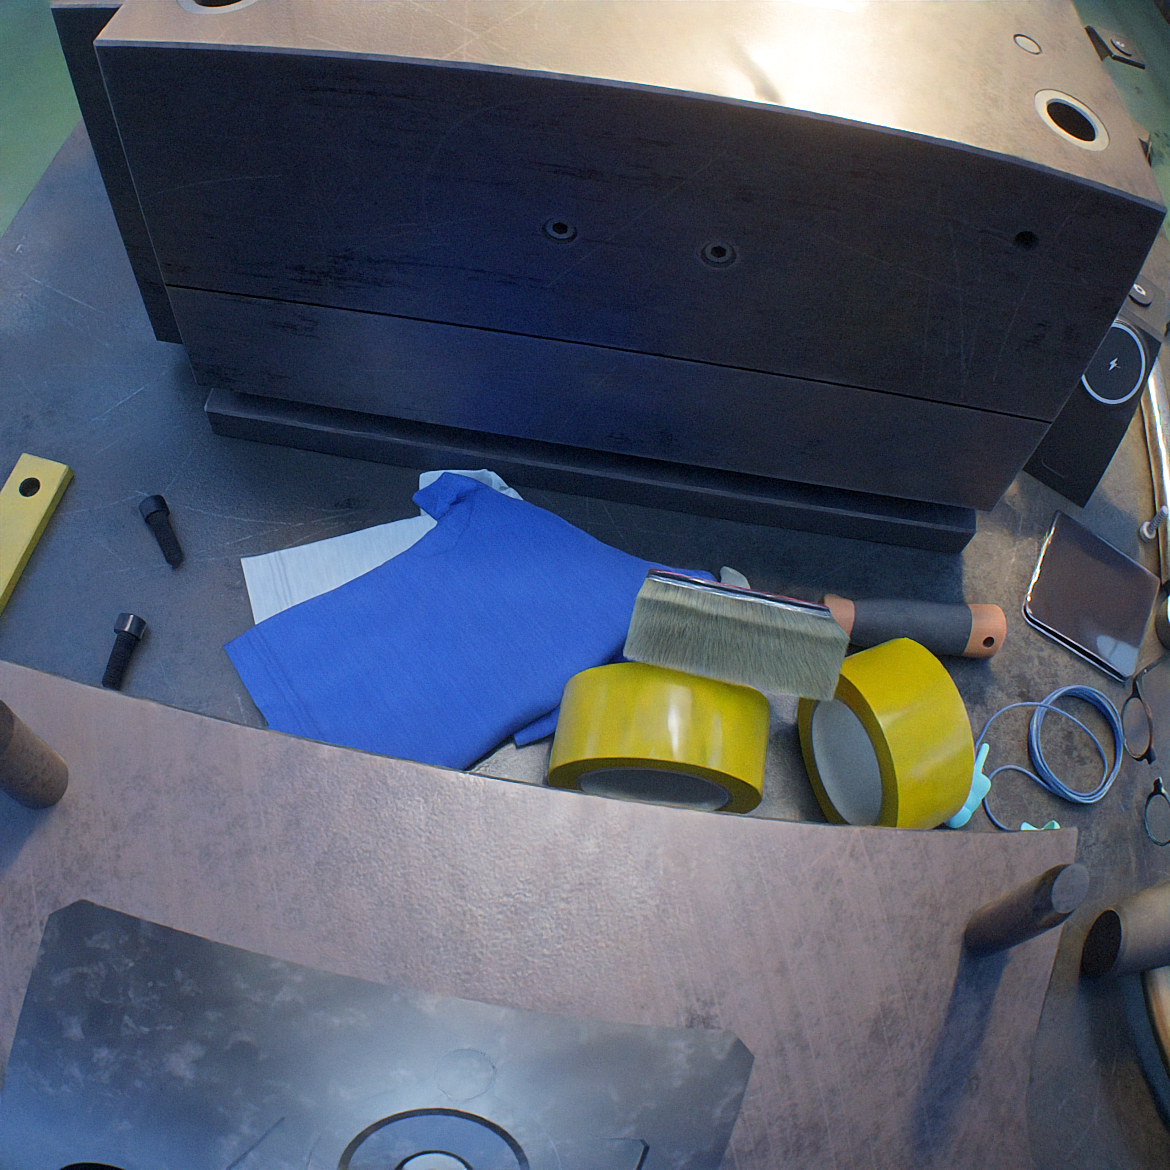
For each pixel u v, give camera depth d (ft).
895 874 1.186
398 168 1.568
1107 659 1.817
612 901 1.210
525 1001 1.136
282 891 1.238
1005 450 1.737
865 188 1.376
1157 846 1.519
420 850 1.266
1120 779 1.659
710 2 1.477
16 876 1.245
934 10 1.486
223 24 1.483
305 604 2.032
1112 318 1.407
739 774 1.488
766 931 1.163
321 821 1.295
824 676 1.473
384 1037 1.114
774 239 1.500
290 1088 1.071
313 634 1.990
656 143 1.415
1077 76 1.394
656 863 1.236
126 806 1.311
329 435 2.215
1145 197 1.213
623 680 1.585
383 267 1.756
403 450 2.196
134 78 1.528
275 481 2.244
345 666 1.950
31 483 2.241
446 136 1.496
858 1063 1.015
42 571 2.129
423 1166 1.024
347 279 1.801
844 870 1.201
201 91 1.525
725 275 1.585
